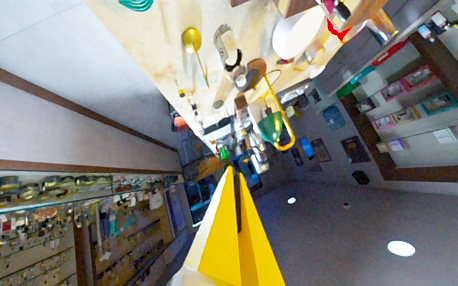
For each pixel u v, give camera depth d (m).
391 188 1.877
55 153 0.879
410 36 1.133
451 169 1.125
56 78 0.912
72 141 1.013
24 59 0.750
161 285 2.596
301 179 4.438
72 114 1.077
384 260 1.122
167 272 3.014
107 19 0.192
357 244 1.395
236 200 0.059
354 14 0.192
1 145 0.650
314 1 0.220
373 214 1.653
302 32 0.328
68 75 0.933
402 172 1.498
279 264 1.685
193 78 0.375
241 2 0.233
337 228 1.753
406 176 1.472
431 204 1.352
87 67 0.950
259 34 0.346
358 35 1.390
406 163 1.620
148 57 0.268
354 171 2.297
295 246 1.840
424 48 1.078
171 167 2.656
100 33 0.827
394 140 1.559
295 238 1.995
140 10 0.186
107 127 1.402
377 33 0.420
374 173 2.052
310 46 0.490
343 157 2.533
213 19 0.263
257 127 0.422
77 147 1.036
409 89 1.297
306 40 0.364
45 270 1.388
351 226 1.662
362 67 1.443
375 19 0.411
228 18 0.275
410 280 0.914
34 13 0.632
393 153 1.715
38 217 0.755
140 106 1.527
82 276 1.532
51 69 0.856
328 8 0.178
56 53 0.802
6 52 0.689
